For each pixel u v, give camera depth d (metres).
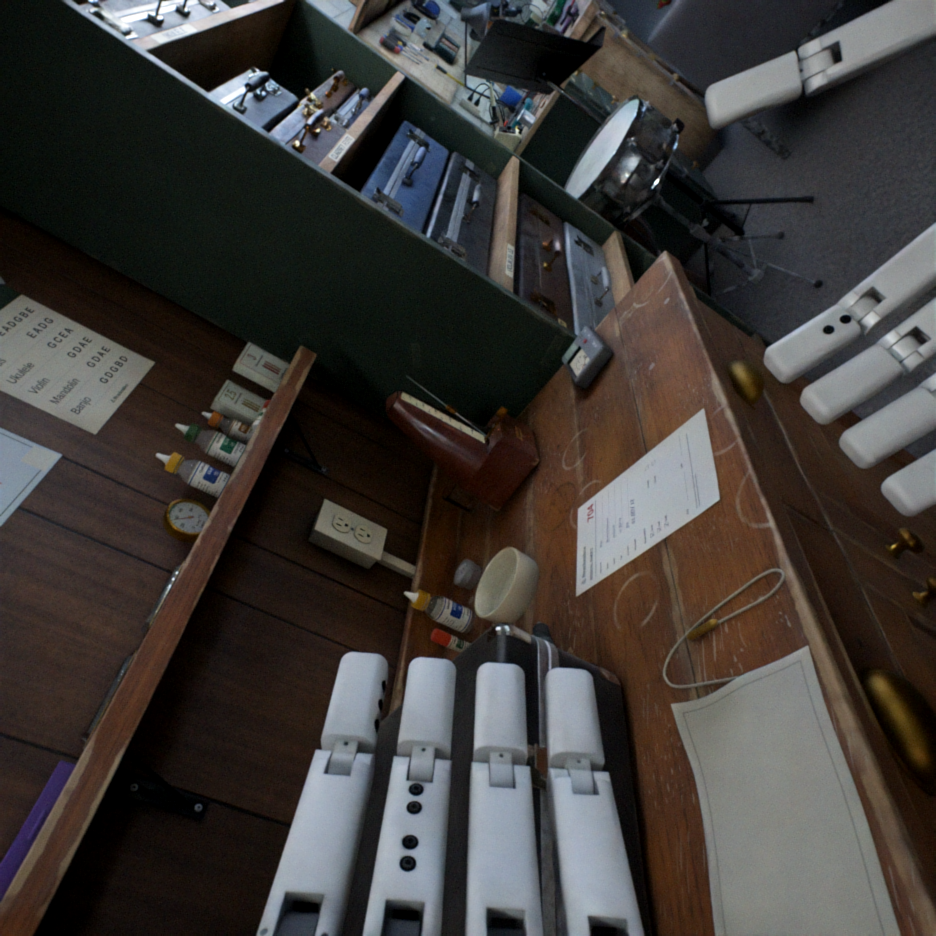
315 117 1.192
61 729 0.699
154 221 1.121
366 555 1.051
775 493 0.612
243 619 0.896
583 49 2.085
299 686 0.879
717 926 0.440
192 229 1.124
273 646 0.895
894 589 0.704
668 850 0.501
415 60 3.317
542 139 2.679
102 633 0.783
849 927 0.374
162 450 0.998
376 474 1.232
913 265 0.223
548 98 2.619
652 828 0.524
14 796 0.643
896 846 0.373
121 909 0.634
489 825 0.150
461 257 1.290
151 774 0.668
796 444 0.846
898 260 0.225
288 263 1.150
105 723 0.607
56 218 1.132
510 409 1.311
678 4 2.318
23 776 0.657
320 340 1.244
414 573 1.108
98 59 0.972
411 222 1.298
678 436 0.750
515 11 4.084
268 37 1.558
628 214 2.018
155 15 1.168
